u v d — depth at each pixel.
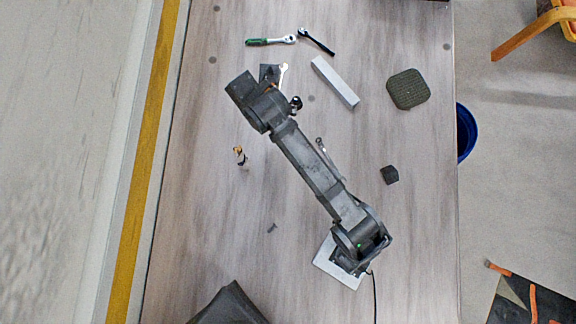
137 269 1.016
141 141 0.974
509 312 1.880
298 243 1.097
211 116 1.185
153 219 1.108
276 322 1.045
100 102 0.754
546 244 1.967
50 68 0.593
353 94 1.172
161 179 1.149
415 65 1.238
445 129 1.187
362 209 0.670
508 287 1.911
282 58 1.236
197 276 1.070
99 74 0.741
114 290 0.886
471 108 2.140
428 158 1.164
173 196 1.123
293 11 1.278
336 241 0.719
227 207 1.118
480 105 2.146
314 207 1.122
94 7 0.704
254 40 1.225
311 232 1.105
